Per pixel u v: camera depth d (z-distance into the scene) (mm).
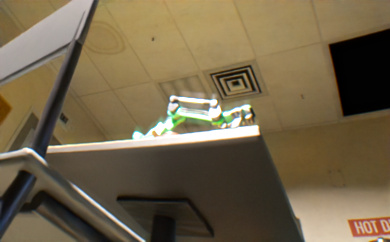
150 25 2835
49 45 454
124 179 749
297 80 2662
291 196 2475
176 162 632
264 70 2719
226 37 2644
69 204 262
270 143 3042
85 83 3640
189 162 617
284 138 2999
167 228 746
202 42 2757
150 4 2701
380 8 2062
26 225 355
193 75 3026
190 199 709
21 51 546
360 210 2067
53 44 444
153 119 3633
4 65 561
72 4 532
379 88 2428
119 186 782
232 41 2648
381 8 2060
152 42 2945
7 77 494
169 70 3087
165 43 2901
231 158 566
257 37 2545
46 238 363
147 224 849
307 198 2383
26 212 268
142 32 2913
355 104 2602
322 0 2181
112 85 3503
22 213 272
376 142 2418
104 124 4024
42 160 251
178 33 2786
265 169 555
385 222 1888
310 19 2297
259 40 2555
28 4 3180
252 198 627
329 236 2047
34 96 3298
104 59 3295
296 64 2571
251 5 2397
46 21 577
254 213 662
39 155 261
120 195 813
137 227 920
